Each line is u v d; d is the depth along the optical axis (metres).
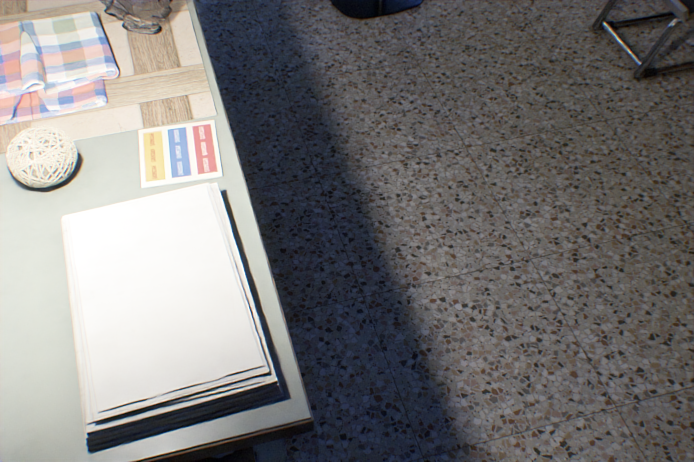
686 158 2.063
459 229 1.904
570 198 1.970
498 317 1.729
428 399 1.596
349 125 2.164
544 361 1.653
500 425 1.556
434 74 2.313
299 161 2.069
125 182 0.895
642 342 1.682
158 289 0.757
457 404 1.588
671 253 1.847
